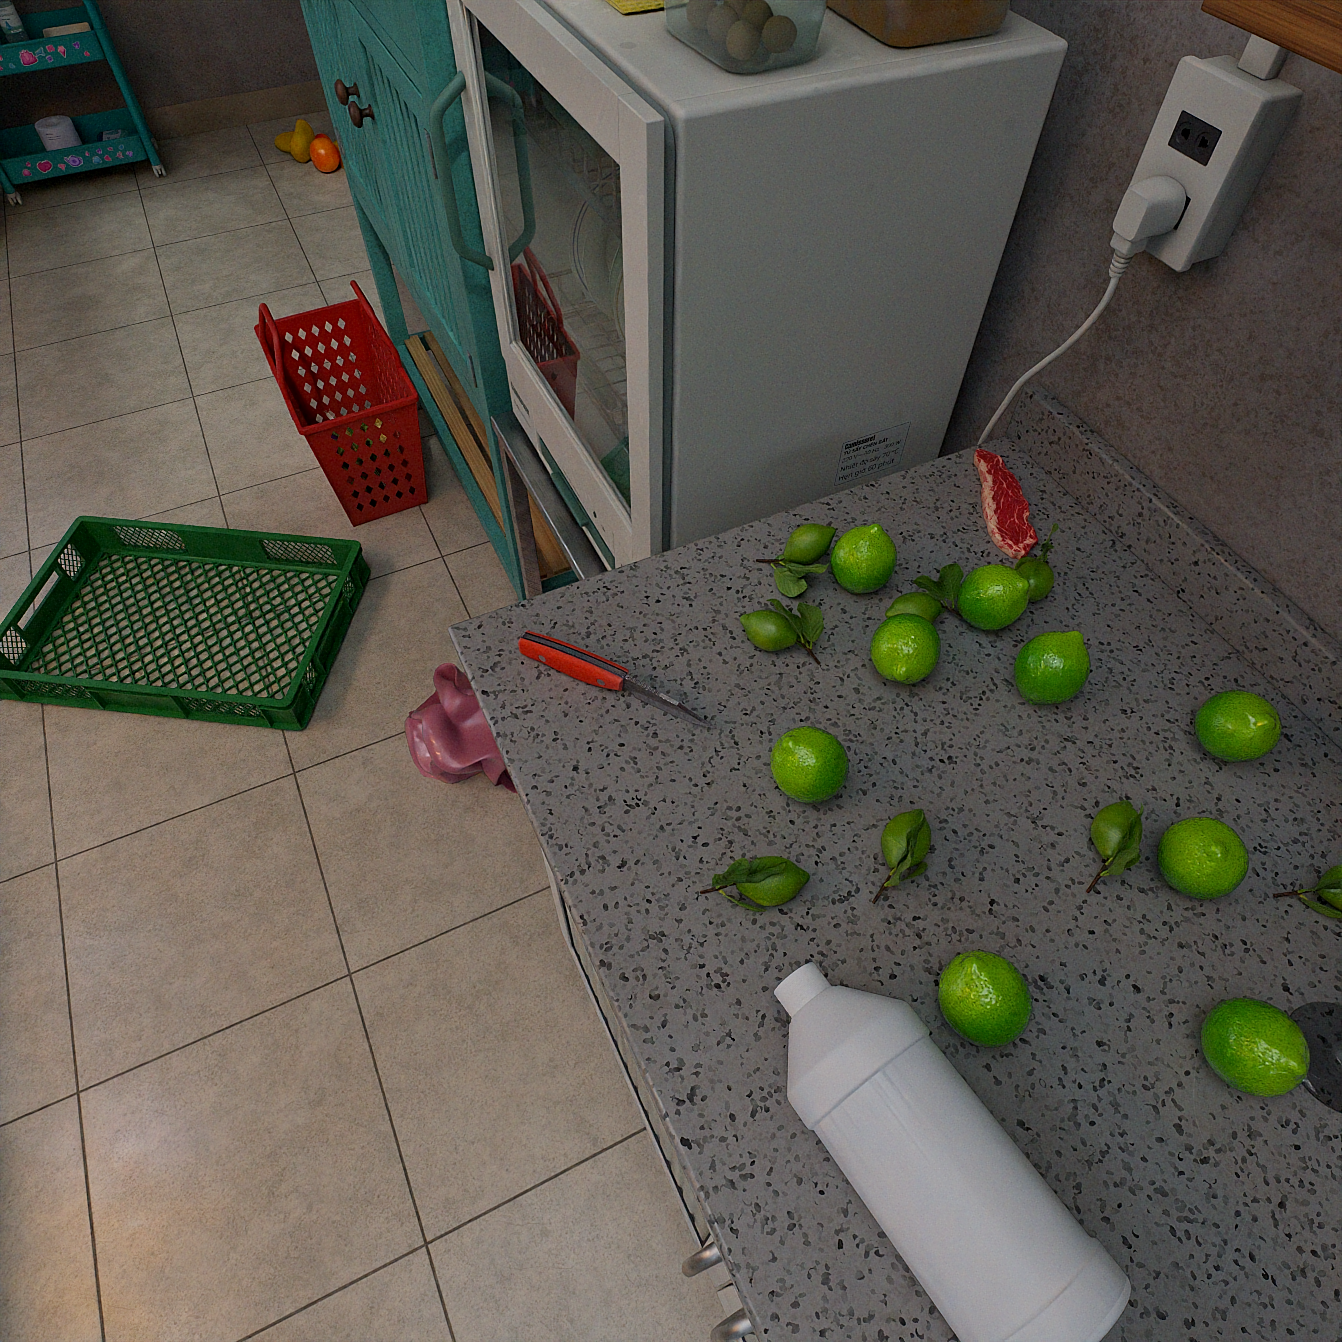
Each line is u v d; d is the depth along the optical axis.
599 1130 1.261
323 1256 1.164
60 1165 1.218
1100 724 0.703
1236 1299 0.480
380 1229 1.183
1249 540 0.723
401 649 1.761
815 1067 0.477
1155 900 0.616
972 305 0.823
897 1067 0.468
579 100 0.644
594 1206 1.205
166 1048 1.312
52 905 1.437
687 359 0.719
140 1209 1.189
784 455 0.861
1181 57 0.634
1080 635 0.680
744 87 0.593
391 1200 1.204
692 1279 1.158
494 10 0.738
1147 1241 0.496
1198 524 0.754
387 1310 1.131
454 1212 1.197
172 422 2.159
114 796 1.557
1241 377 0.680
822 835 0.641
